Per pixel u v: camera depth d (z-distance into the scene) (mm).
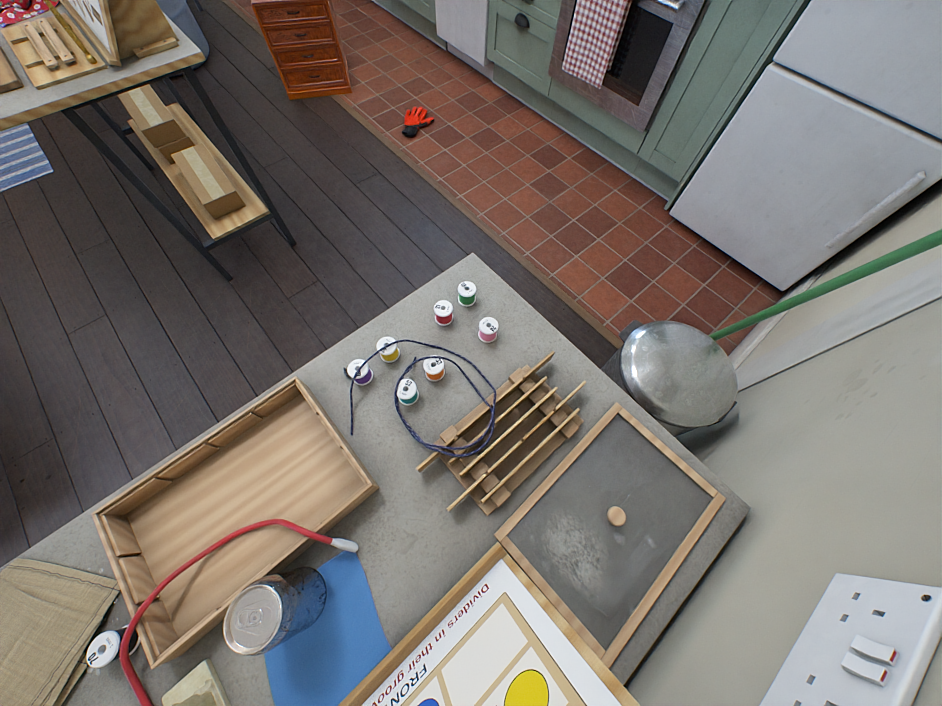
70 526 482
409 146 1981
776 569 403
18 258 1591
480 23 1988
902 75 991
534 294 1574
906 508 342
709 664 371
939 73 945
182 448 528
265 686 416
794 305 819
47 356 1395
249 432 536
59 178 1809
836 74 1079
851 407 544
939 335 521
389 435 544
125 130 1684
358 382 569
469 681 343
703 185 1545
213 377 1373
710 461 790
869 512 370
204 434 538
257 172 1862
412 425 551
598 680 280
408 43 2437
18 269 1566
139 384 1354
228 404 1329
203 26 2465
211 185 1412
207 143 1630
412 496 507
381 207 1778
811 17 1052
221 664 424
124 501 464
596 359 1445
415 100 2164
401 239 1691
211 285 1555
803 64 1118
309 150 1946
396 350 582
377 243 1677
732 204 1503
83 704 406
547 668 310
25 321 1458
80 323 1459
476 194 1833
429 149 1974
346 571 466
